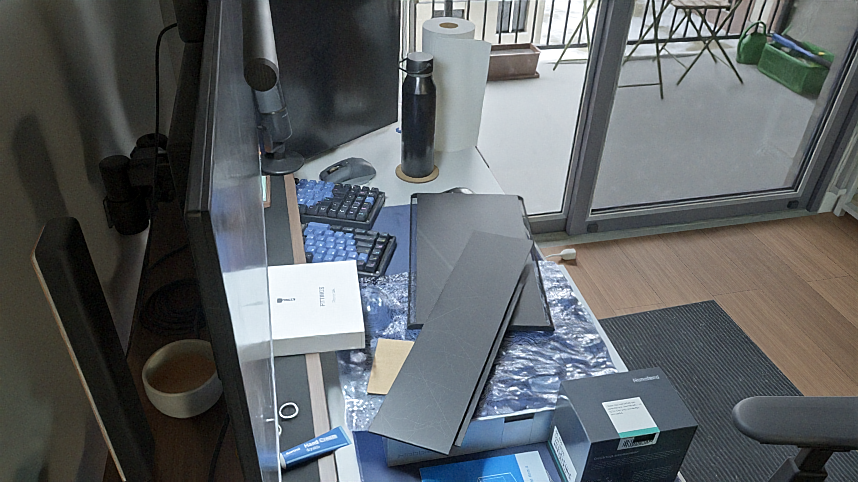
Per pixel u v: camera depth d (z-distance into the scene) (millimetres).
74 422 731
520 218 1166
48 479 642
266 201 1128
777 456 1720
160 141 1008
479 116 1513
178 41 1739
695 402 1863
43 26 780
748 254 2463
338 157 1502
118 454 544
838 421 976
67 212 789
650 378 798
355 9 1329
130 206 740
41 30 771
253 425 418
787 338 2096
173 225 1080
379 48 1428
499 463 834
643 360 1992
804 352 2046
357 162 1397
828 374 1972
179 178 494
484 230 1132
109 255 948
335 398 927
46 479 637
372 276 1117
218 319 341
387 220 1290
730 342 2066
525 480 815
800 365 2000
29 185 680
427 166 1413
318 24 1277
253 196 774
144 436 565
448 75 1428
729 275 2355
